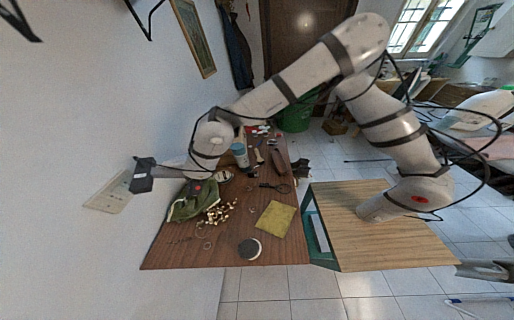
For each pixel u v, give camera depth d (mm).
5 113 202
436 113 925
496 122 231
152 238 423
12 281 199
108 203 310
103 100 321
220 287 868
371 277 899
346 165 1691
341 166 1680
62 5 266
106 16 339
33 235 218
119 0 372
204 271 698
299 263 363
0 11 201
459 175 1521
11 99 207
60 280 242
